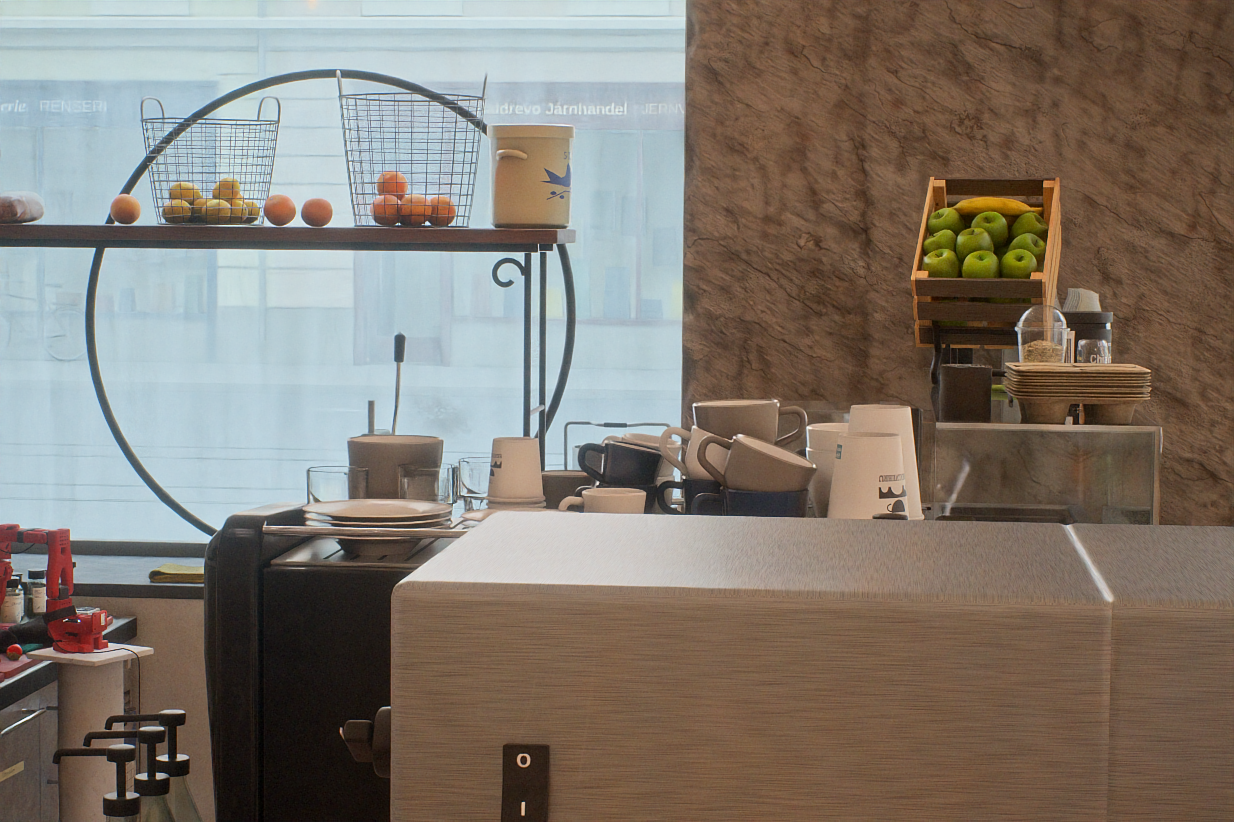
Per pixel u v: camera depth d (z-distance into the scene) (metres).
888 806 0.883
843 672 0.881
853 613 0.879
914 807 0.882
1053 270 5.225
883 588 0.891
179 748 6.070
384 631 2.365
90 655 5.214
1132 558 0.977
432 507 2.494
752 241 5.816
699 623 0.885
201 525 6.413
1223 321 5.721
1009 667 0.875
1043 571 0.939
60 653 5.234
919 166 5.777
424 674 0.896
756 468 2.410
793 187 5.809
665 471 2.641
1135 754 0.872
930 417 5.810
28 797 5.327
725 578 0.912
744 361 5.851
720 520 1.090
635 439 2.679
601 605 0.888
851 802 0.884
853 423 2.493
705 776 0.889
